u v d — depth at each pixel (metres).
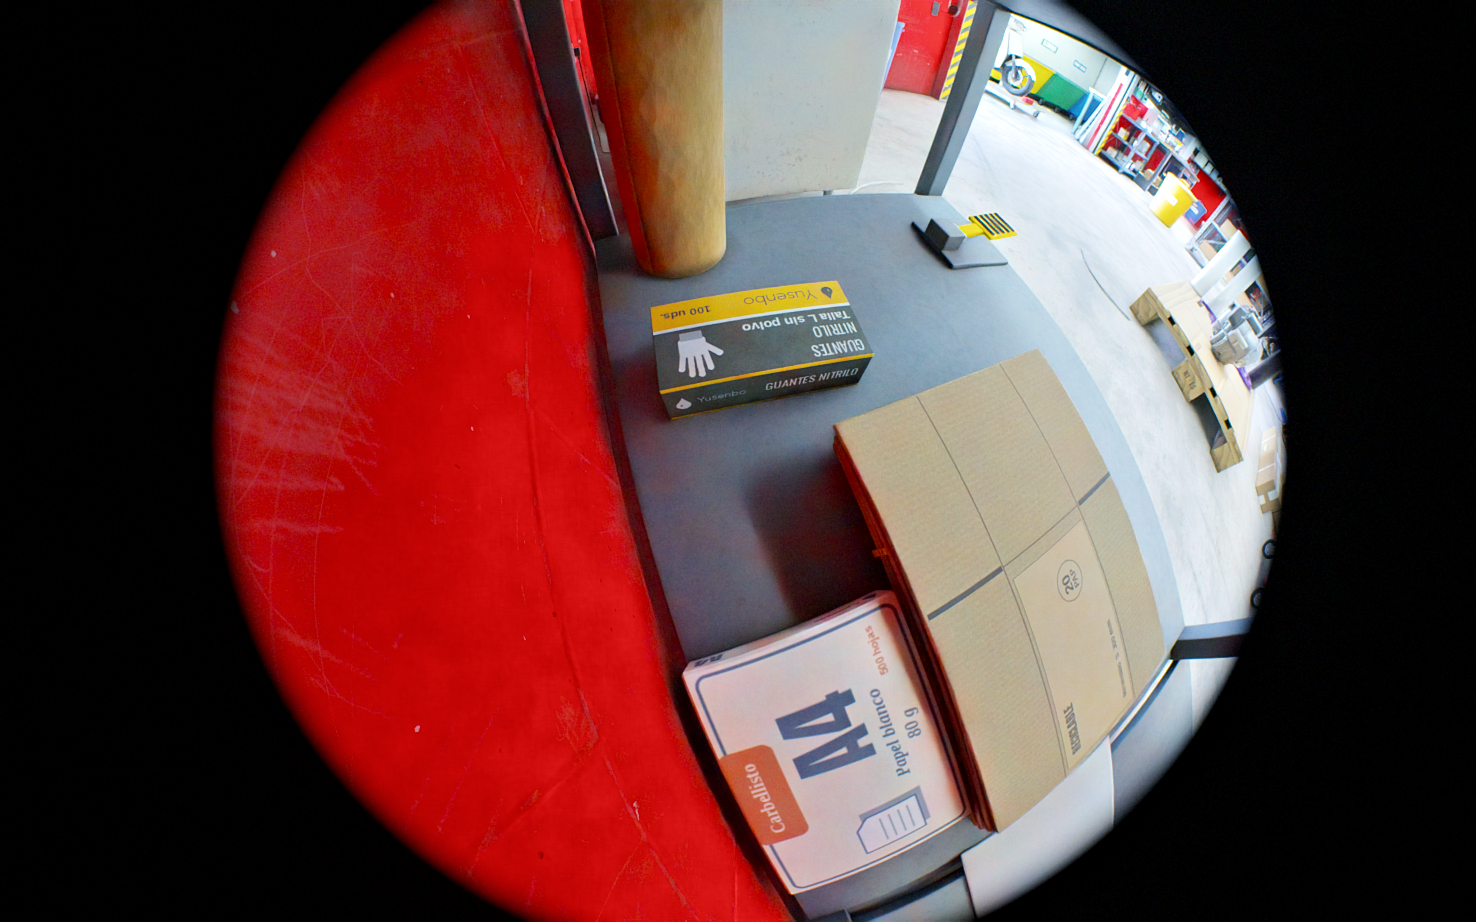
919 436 0.341
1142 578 0.268
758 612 0.338
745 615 0.336
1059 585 0.275
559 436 0.243
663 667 0.286
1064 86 2.827
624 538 0.333
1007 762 0.202
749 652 0.279
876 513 0.312
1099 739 0.190
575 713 0.123
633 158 0.331
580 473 0.267
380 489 0.069
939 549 0.296
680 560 0.357
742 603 0.341
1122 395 0.712
